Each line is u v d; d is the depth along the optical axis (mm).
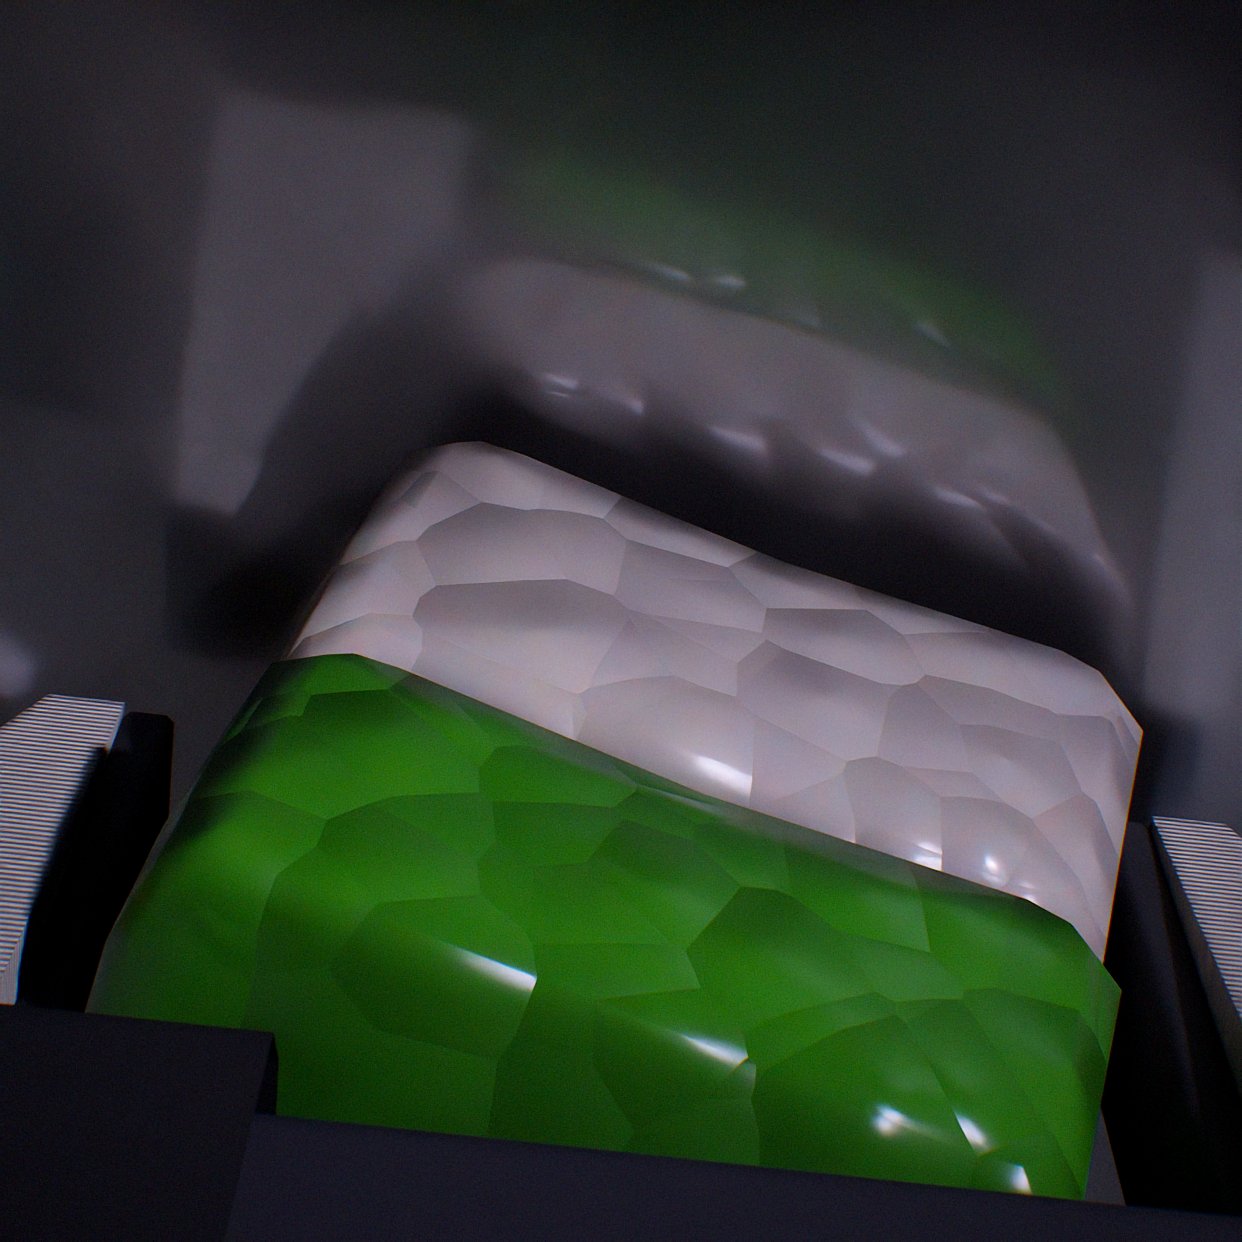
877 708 97
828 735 95
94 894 95
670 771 93
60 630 116
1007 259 103
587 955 81
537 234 105
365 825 84
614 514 104
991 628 105
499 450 105
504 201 104
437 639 94
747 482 109
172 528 113
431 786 86
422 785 86
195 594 114
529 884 83
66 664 117
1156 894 103
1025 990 87
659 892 85
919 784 94
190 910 81
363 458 110
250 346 109
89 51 104
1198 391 104
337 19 102
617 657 95
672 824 88
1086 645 110
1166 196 101
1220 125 100
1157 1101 95
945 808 94
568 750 90
